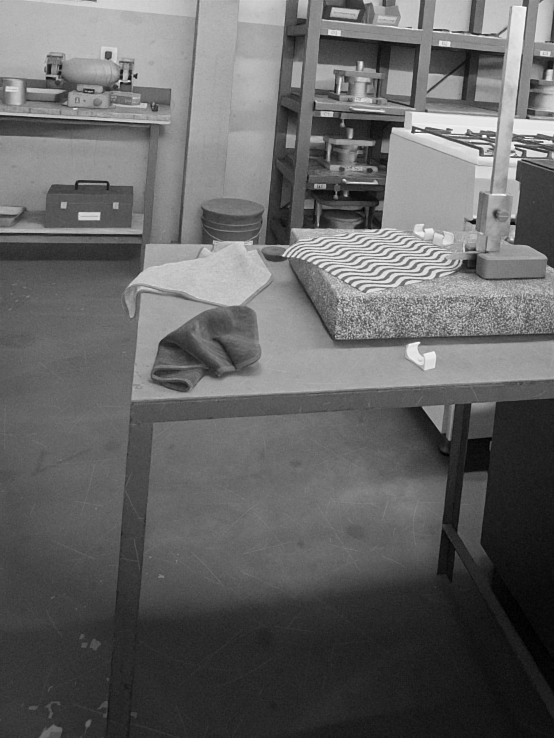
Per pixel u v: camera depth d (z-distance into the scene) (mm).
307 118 2833
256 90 3373
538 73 3790
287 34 3317
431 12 2939
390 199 2103
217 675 1056
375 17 2982
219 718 988
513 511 1196
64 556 1270
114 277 2786
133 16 3186
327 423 1811
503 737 997
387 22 3011
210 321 764
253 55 3354
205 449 1646
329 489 1535
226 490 1500
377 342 793
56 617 1135
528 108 3314
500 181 911
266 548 1335
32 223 2895
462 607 1231
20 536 1310
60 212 2856
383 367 729
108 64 2786
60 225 2861
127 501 626
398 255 957
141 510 630
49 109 2607
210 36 2994
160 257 1040
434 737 988
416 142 1936
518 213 1253
